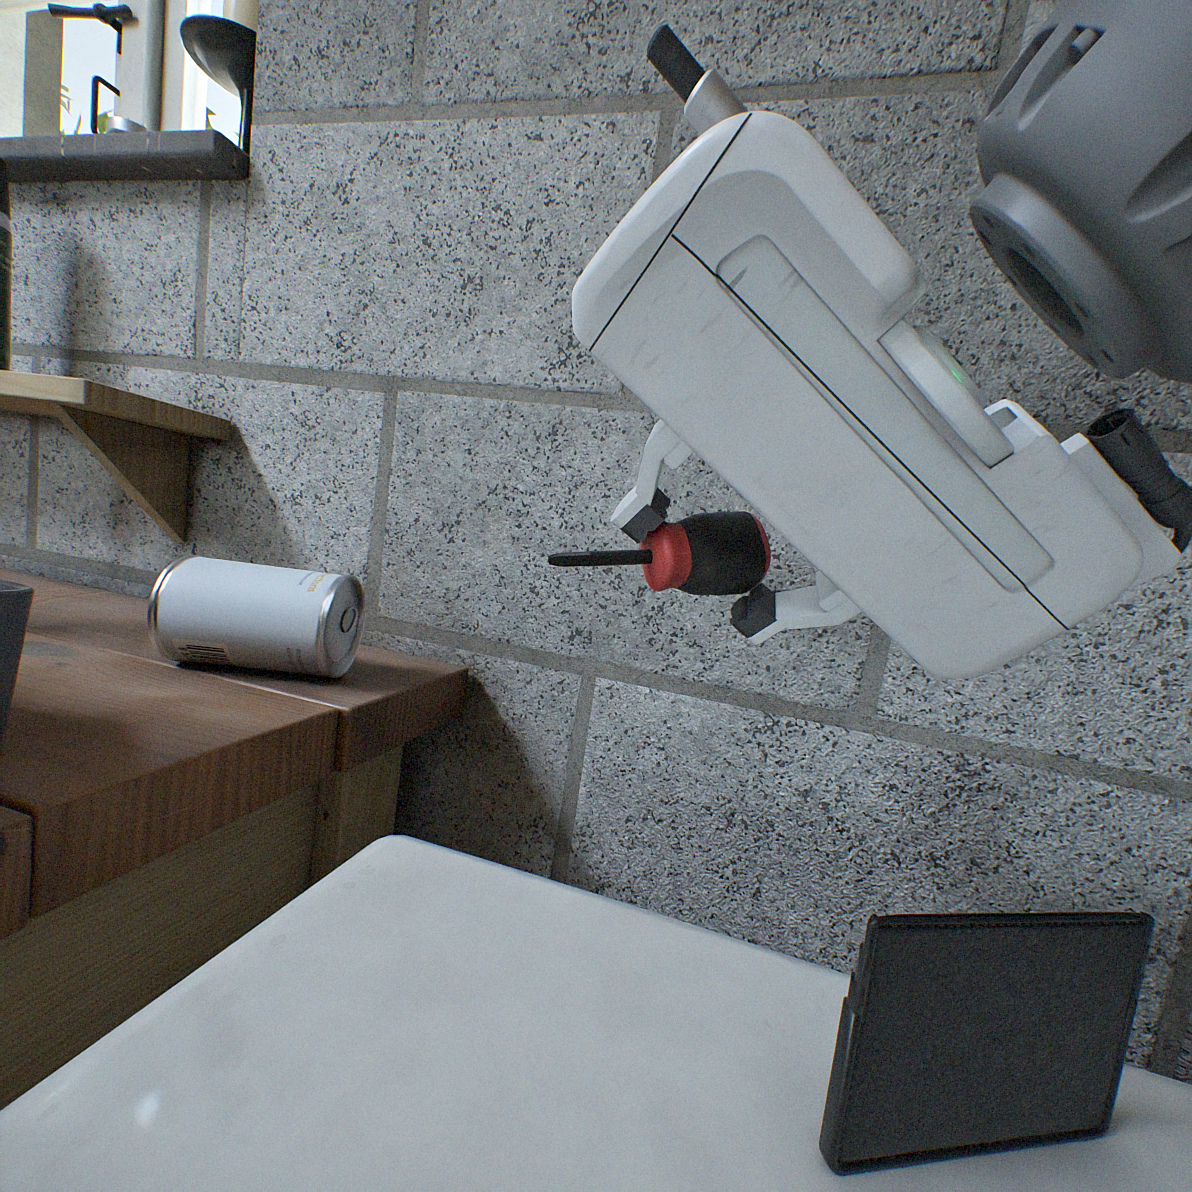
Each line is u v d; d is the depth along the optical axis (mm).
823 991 215
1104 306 128
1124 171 110
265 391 550
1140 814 385
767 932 456
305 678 405
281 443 549
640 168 442
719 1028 191
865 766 428
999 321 386
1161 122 104
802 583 431
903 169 395
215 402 566
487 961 205
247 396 556
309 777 341
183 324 569
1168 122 104
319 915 217
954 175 388
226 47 633
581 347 464
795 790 443
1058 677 391
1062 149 117
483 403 490
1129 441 165
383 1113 150
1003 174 141
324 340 528
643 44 434
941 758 414
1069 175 118
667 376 171
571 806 496
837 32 400
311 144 517
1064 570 179
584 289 162
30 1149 132
